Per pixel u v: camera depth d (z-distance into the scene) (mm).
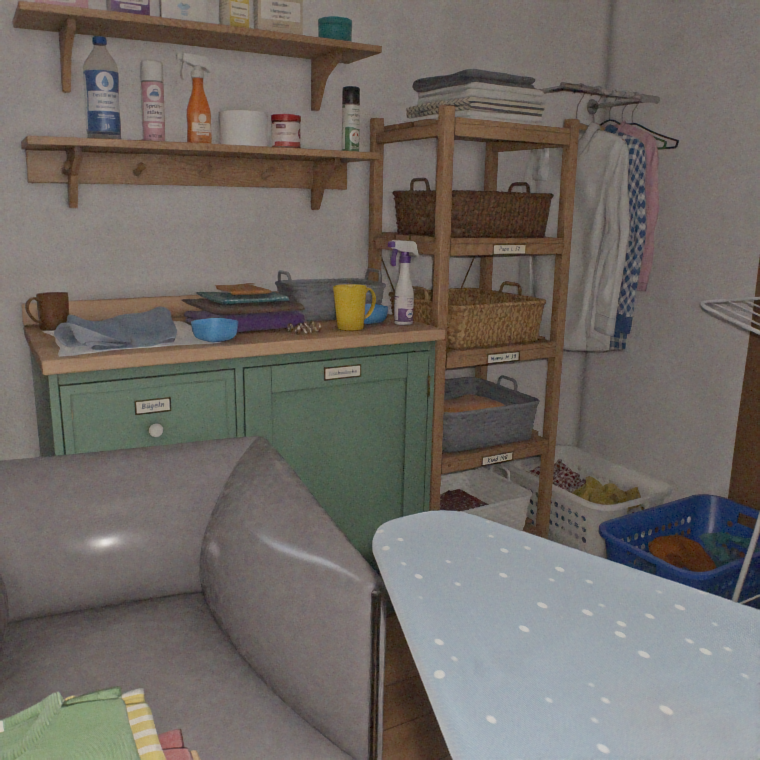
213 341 1739
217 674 1141
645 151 2337
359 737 1015
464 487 2800
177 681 1105
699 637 535
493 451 2324
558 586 608
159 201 2074
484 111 2101
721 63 2369
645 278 2420
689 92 2488
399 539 690
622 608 574
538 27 2588
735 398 2462
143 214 2060
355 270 2435
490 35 2497
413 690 1864
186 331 1890
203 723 1033
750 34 2267
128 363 1604
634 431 2867
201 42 1978
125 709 467
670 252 2632
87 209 1984
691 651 517
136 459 1425
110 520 1334
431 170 2497
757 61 2259
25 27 1796
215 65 2068
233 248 2212
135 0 1814
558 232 2299
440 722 462
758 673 492
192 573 1398
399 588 605
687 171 2532
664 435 2741
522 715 450
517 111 2141
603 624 552
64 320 1881
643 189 2273
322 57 2135
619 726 440
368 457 2018
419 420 2068
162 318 1925
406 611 572
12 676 1120
